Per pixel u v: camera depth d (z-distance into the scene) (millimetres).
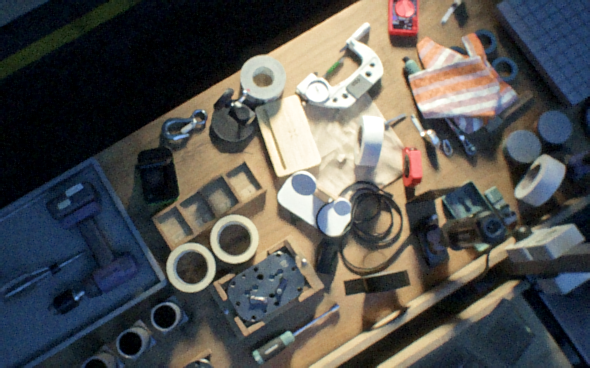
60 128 2274
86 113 2285
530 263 1157
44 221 1336
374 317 1291
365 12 1432
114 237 1327
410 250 1318
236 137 1358
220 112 1371
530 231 1148
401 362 1167
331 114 1379
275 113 1364
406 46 1413
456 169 1353
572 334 1279
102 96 2298
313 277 1294
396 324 1220
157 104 2289
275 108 1367
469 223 1020
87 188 1277
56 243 1326
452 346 1239
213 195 1335
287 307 1282
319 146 1364
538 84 1391
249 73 1352
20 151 2258
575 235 1042
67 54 2333
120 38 2344
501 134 1369
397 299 1298
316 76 1381
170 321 1294
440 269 1310
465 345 1239
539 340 1239
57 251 1322
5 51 2339
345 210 1231
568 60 1349
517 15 1373
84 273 1312
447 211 1335
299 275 1270
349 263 1306
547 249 1039
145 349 1267
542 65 1349
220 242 1326
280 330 1287
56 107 2291
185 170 1360
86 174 1356
